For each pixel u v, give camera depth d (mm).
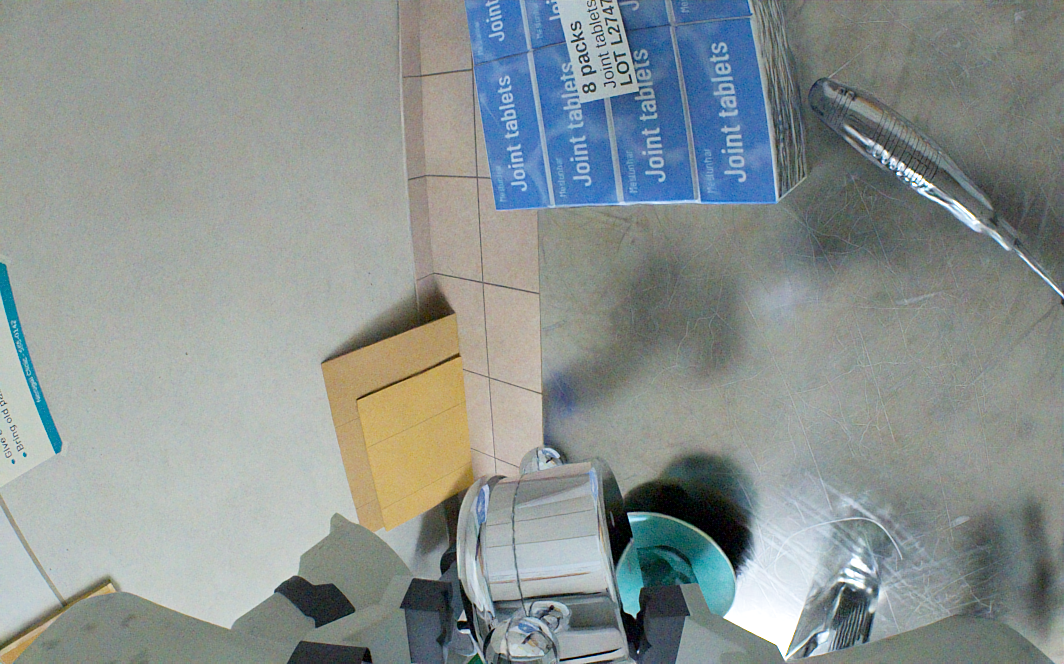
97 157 796
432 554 2007
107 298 889
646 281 320
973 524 232
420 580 128
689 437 339
